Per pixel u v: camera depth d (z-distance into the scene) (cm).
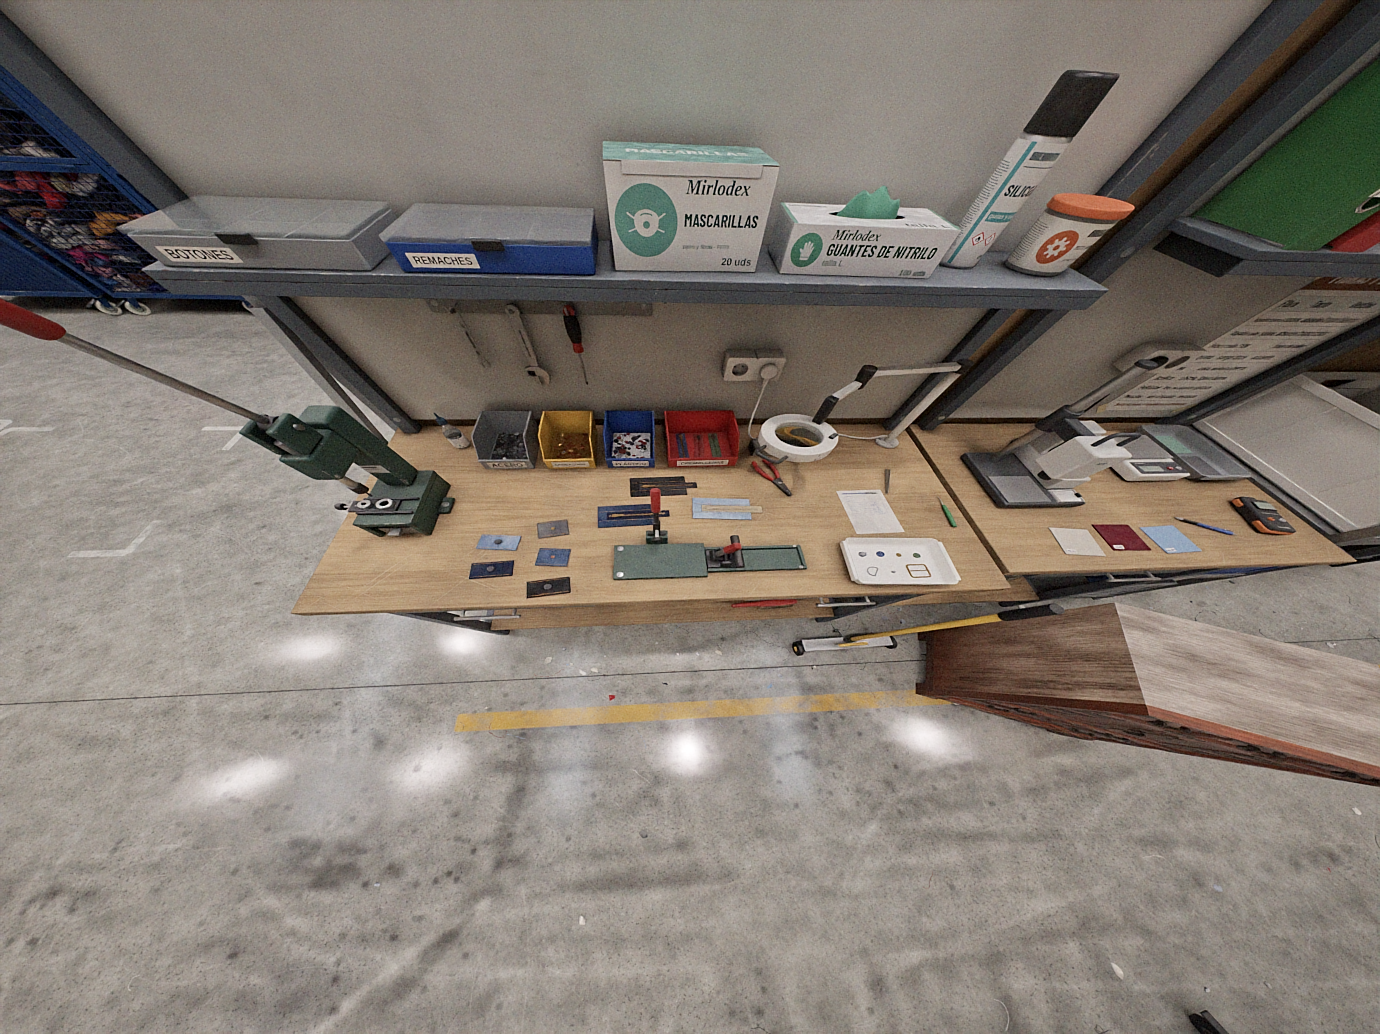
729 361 77.2
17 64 37.9
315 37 38.2
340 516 182.3
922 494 91.6
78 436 207.7
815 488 91.4
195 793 116.9
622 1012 94.3
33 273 256.4
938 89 43.7
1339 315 77.1
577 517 83.2
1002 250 61.6
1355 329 80.3
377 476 73.3
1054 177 52.4
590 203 52.9
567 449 94.5
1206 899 111.4
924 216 50.1
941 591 76.6
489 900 105.3
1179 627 86.6
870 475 94.9
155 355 257.0
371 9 36.8
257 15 36.8
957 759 130.7
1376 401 101.9
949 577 75.2
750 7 37.7
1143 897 111.1
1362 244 49.2
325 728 128.7
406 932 101.1
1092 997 99.0
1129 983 100.7
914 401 94.4
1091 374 90.6
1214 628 86.8
